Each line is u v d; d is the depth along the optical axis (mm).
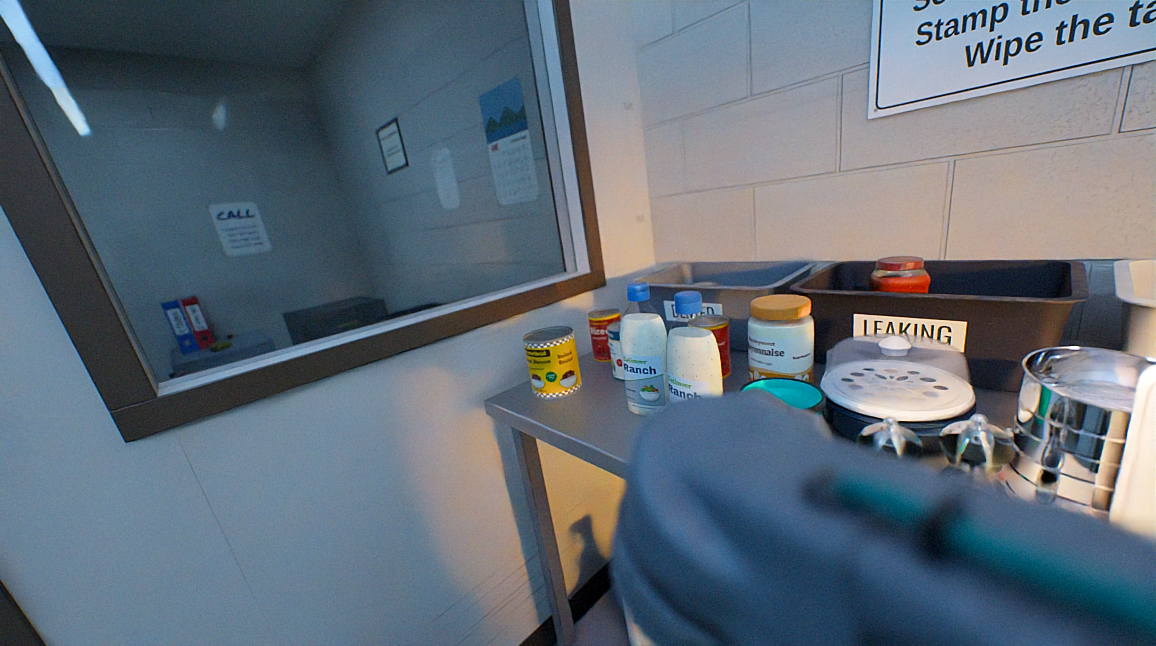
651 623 143
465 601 1060
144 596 654
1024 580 68
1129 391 419
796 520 99
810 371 677
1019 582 72
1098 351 427
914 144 870
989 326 626
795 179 1045
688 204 1270
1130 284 580
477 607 1087
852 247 1003
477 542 1064
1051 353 440
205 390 666
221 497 705
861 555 85
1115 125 689
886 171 915
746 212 1155
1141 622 57
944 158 844
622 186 1270
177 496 667
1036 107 741
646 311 1083
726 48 1065
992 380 650
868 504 93
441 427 961
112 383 597
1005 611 67
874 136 911
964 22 767
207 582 705
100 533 614
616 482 1416
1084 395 443
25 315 546
